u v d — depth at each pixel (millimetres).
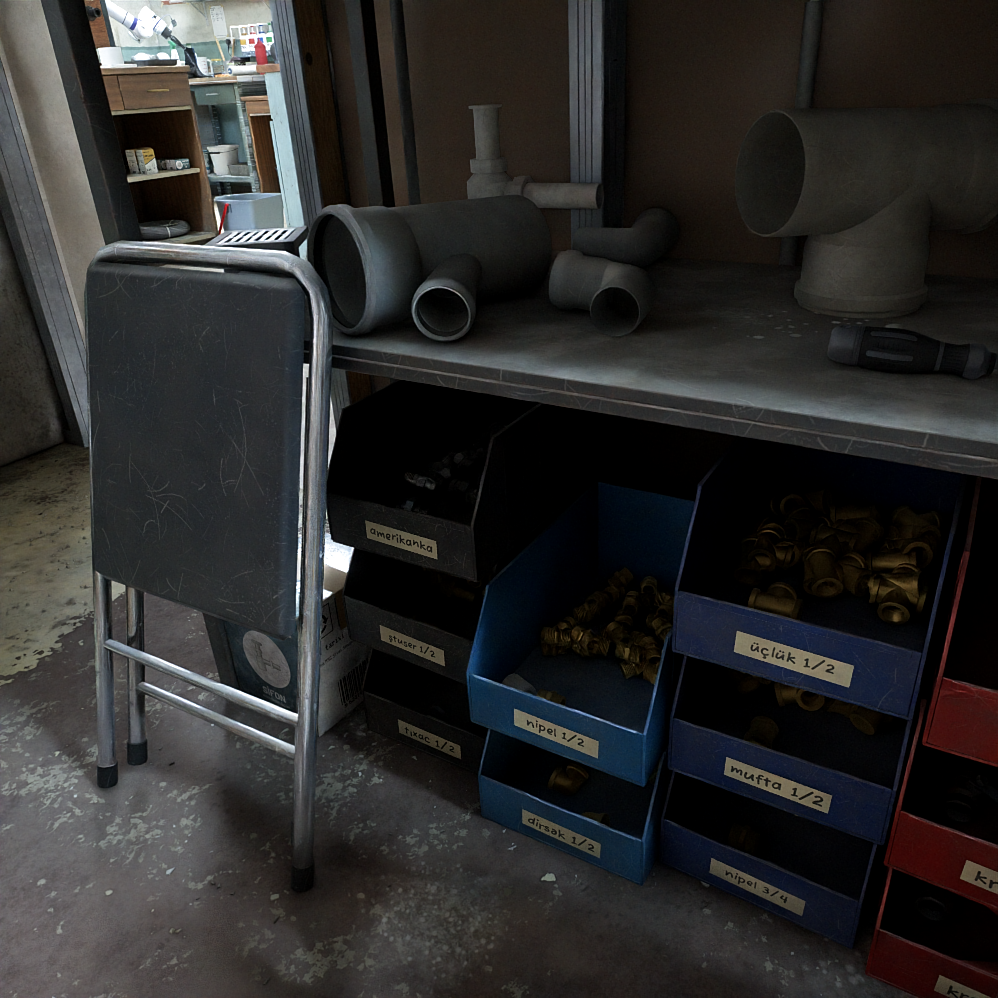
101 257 915
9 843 1016
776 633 723
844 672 705
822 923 848
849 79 989
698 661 880
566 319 855
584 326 829
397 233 794
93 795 1078
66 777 1109
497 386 732
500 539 942
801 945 849
